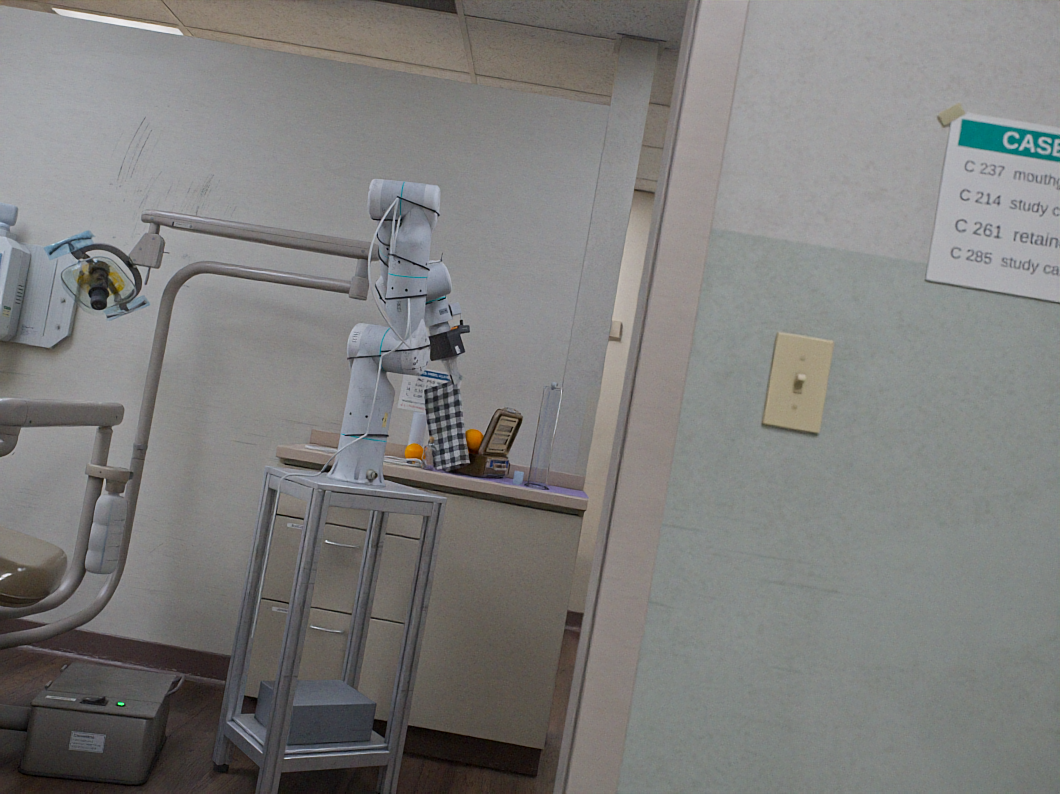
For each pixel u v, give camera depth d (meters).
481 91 3.607
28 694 3.111
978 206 1.264
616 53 3.765
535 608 3.114
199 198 3.612
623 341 5.713
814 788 1.249
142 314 3.603
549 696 3.105
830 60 1.277
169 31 4.399
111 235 3.614
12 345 3.607
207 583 3.568
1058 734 1.246
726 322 1.269
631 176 3.588
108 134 3.625
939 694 1.250
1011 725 1.247
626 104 3.596
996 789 1.245
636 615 1.245
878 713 1.250
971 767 1.246
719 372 1.267
